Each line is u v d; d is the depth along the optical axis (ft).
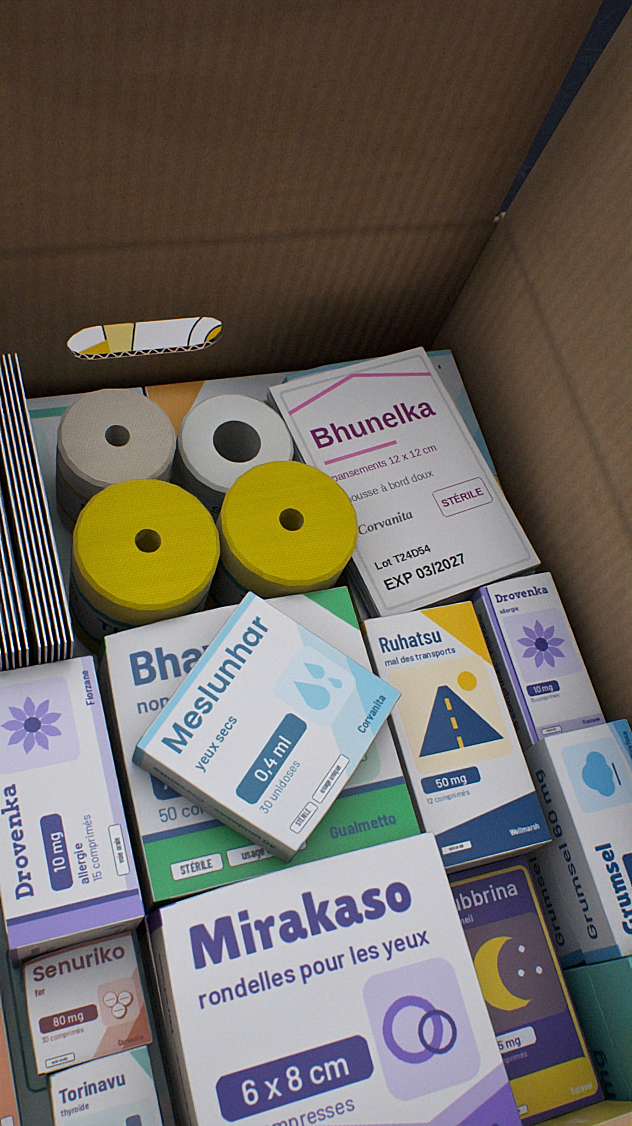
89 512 1.625
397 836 1.562
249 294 1.903
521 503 1.978
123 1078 1.423
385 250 1.892
